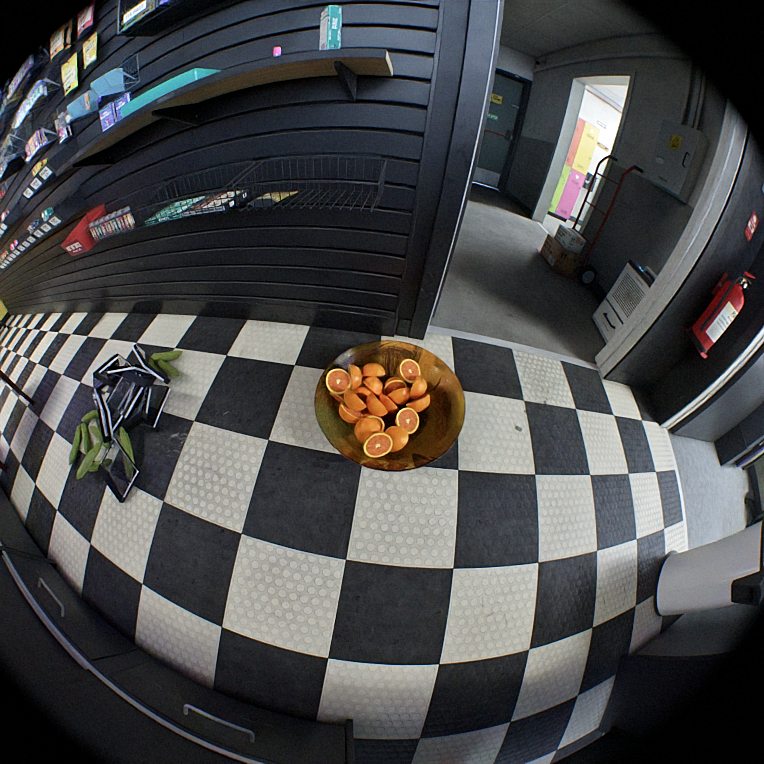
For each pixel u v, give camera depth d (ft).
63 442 2.134
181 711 0.482
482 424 2.758
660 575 1.257
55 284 3.039
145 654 0.976
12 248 1.500
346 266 2.681
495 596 1.700
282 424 2.663
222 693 0.974
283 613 1.610
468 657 1.350
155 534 1.827
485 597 1.705
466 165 1.610
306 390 2.916
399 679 1.260
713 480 1.841
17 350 3.105
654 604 1.051
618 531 1.875
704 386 1.715
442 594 1.756
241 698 0.984
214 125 1.390
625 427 2.742
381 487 2.343
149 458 2.278
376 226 2.250
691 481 2.004
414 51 0.845
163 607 1.404
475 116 1.226
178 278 3.001
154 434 2.450
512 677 1.119
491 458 2.526
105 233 1.740
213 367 3.041
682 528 1.576
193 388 2.846
